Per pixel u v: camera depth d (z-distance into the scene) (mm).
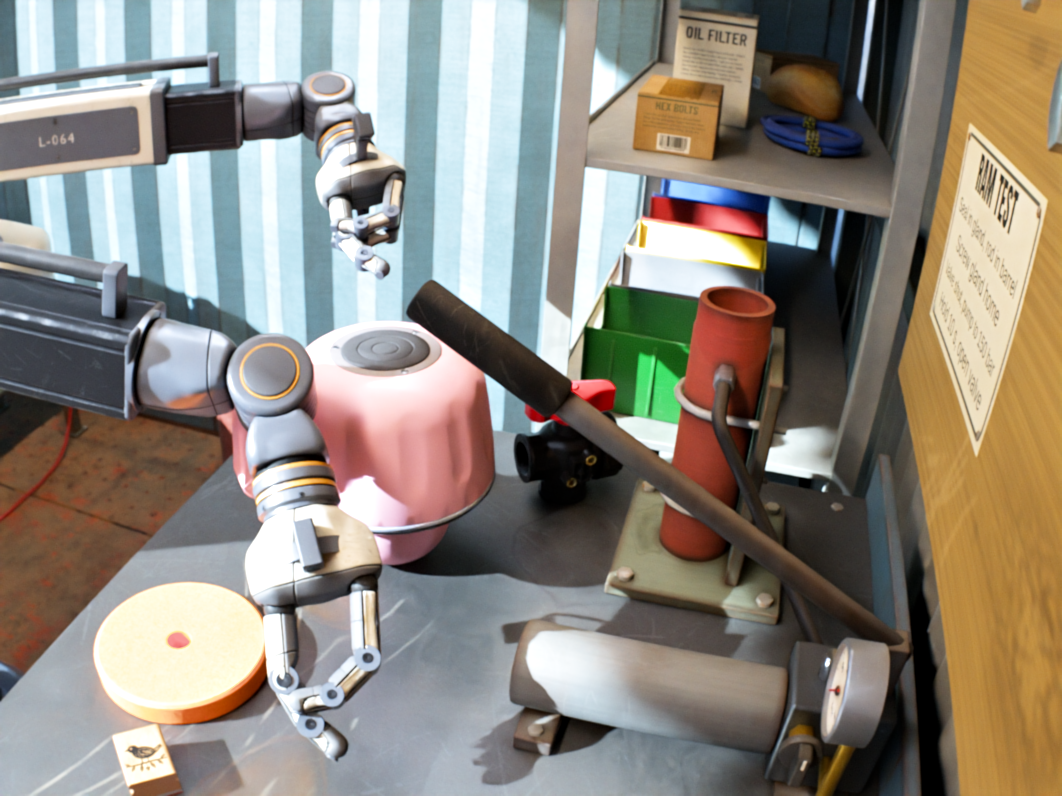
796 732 585
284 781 605
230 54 2141
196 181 2298
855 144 1110
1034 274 464
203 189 2304
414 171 2145
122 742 583
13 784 555
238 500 903
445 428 718
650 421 1178
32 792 553
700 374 769
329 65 2097
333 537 593
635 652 645
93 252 2543
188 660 672
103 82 2249
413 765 631
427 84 2050
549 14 1906
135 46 2179
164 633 694
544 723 660
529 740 645
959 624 492
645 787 625
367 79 2075
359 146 900
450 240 2228
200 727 639
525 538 885
